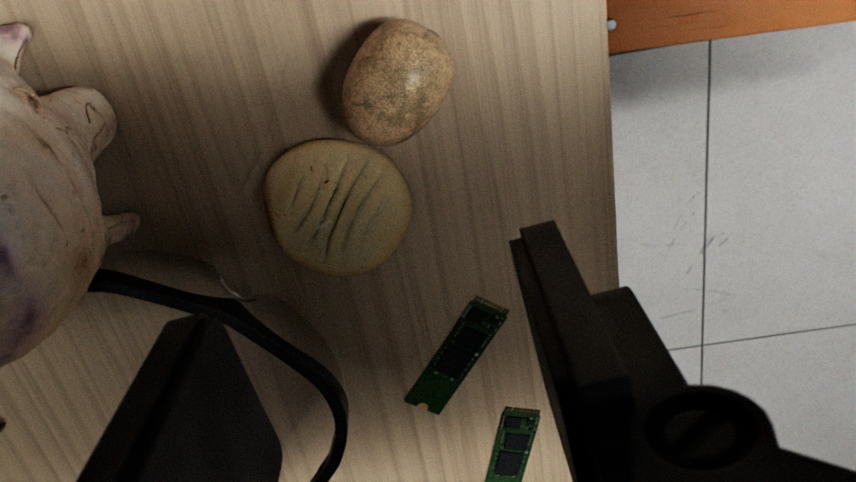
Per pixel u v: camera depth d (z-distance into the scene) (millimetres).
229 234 337
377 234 322
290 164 307
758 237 1362
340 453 345
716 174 1296
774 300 1434
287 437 402
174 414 86
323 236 322
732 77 1207
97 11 286
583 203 329
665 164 1286
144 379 91
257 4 285
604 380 66
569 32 291
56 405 390
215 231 336
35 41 292
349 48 294
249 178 323
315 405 390
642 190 1312
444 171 321
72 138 232
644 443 61
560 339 74
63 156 217
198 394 93
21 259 192
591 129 311
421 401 388
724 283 1414
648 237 1361
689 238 1362
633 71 1202
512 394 387
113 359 374
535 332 87
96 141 281
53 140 215
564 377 70
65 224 207
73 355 373
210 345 101
